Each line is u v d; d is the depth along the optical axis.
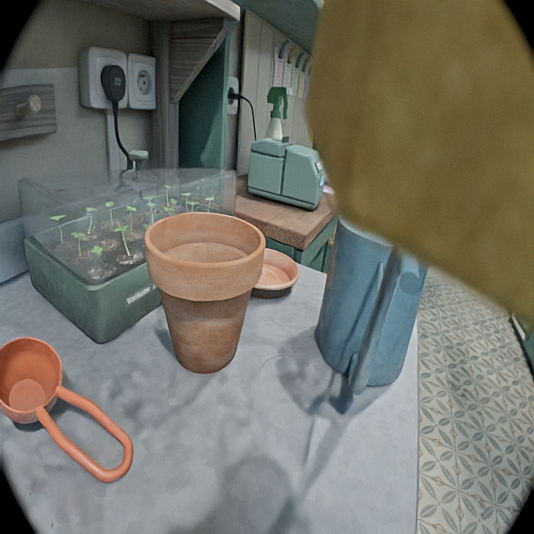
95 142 0.511
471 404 1.546
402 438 0.270
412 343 0.400
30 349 0.239
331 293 0.333
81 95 0.458
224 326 0.283
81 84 0.451
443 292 2.709
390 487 0.229
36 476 0.188
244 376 0.313
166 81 0.556
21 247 0.396
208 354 0.293
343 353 0.325
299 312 0.428
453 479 1.165
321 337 0.357
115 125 0.487
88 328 0.313
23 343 0.232
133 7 0.444
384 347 0.306
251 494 0.214
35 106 0.318
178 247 0.336
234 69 0.863
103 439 0.229
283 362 0.338
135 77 0.516
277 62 1.035
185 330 0.277
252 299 0.440
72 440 0.221
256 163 0.735
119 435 0.224
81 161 0.493
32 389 0.238
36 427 0.221
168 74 0.556
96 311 0.300
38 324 0.324
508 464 1.216
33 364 0.243
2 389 0.211
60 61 0.411
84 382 0.272
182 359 0.303
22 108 0.328
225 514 0.200
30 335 0.307
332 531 0.198
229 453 0.240
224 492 0.213
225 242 0.358
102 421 0.224
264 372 0.322
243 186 0.857
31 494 0.175
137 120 0.588
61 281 0.319
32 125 0.367
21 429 0.214
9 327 0.309
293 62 1.162
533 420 1.445
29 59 0.361
